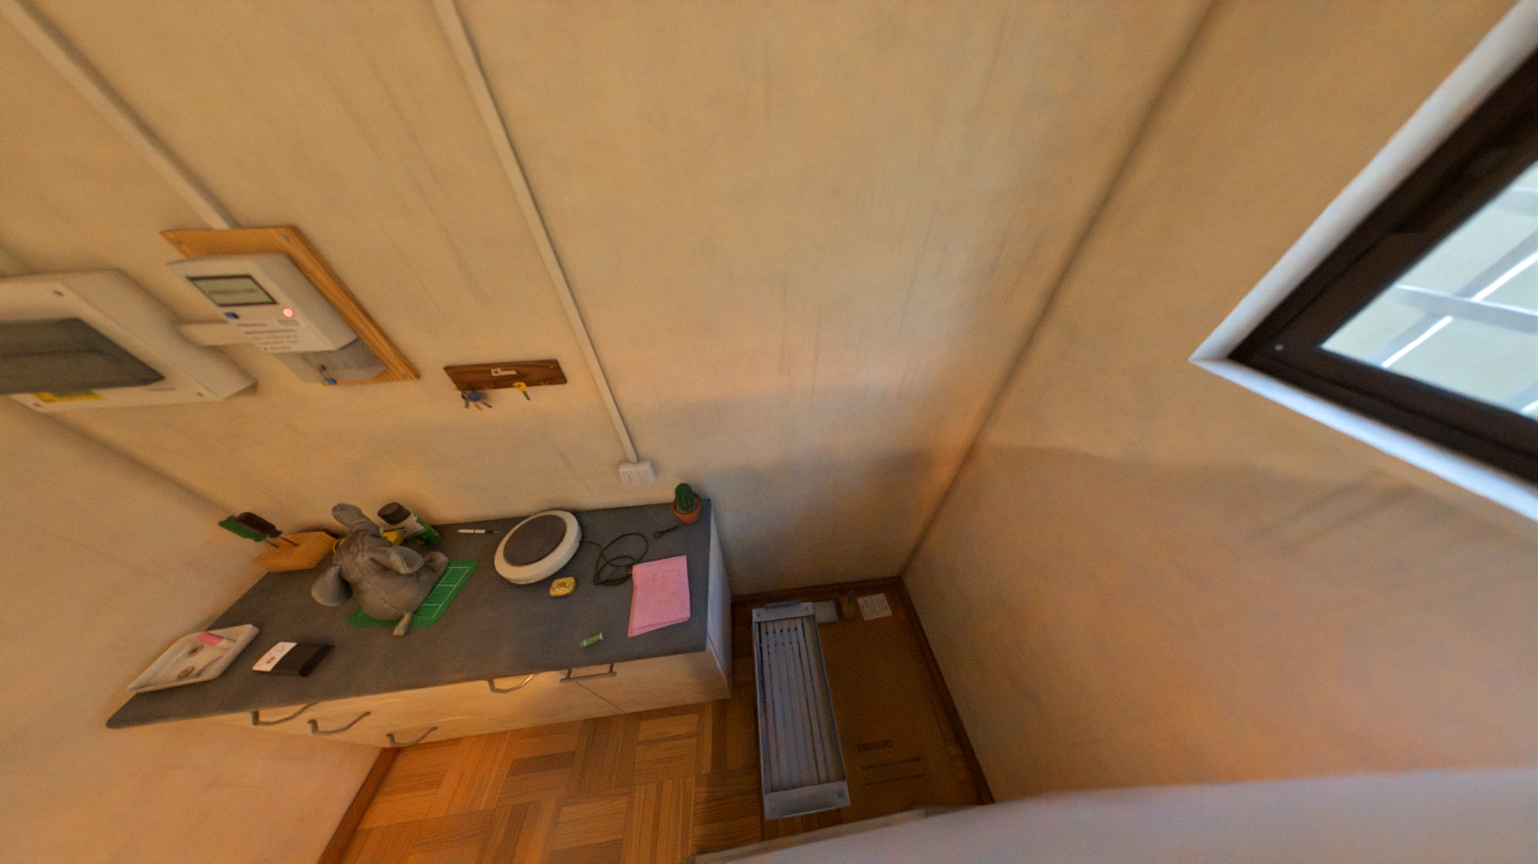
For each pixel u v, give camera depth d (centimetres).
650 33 45.1
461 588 90.1
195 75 43.1
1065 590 80.0
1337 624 42.5
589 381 78.5
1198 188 51.9
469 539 101.5
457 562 95.6
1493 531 33.1
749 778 121.7
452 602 87.3
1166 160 55.4
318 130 47.5
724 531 126.7
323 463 85.3
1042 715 89.6
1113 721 71.2
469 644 79.7
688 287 67.1
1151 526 61.6
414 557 84.8
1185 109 52.7
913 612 158.4
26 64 41.1
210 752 86.1
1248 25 45.8
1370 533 39.7
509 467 93.3
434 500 98.5
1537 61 32.6
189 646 79.8
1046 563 84.6
